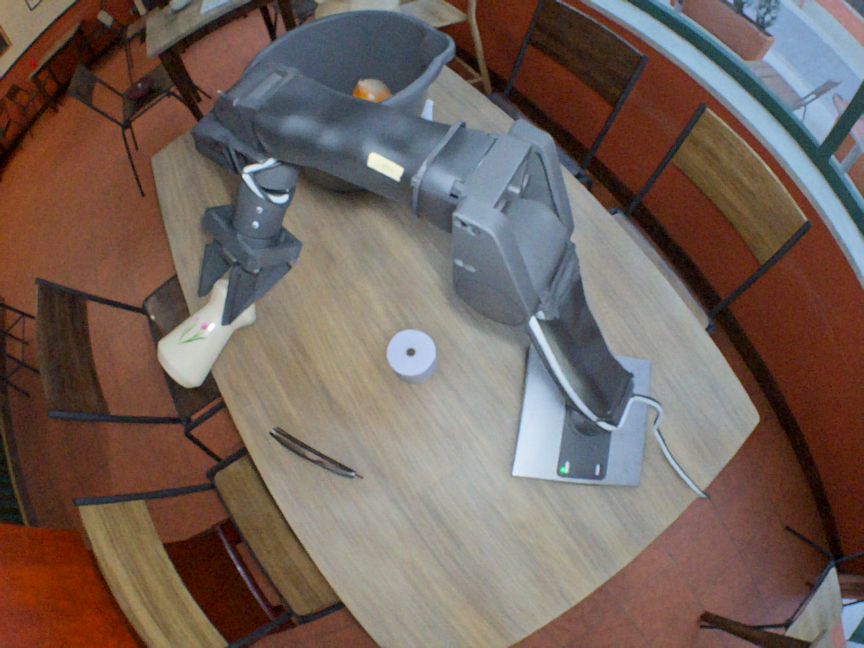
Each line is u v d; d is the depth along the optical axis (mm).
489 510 553
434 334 650
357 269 693
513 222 283
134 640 427
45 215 1820
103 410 675
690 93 965
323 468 580
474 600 502
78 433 1304
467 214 217
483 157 236
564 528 537
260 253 377
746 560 1050
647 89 1113
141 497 622
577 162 1692
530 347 628
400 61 693
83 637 278
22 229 1817
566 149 1715
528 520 545
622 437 564
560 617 1066
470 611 495
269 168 342
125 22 2601
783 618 868
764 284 1094
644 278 673
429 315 661
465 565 524
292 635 1052
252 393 623
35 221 1818
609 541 523
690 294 981
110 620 393
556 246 287
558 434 571
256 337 656
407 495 565
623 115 1294
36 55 1815
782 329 1087
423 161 236
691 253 1385
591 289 668
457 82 859
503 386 618
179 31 1134
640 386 589
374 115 254
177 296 1013
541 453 563
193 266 711
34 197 1926
